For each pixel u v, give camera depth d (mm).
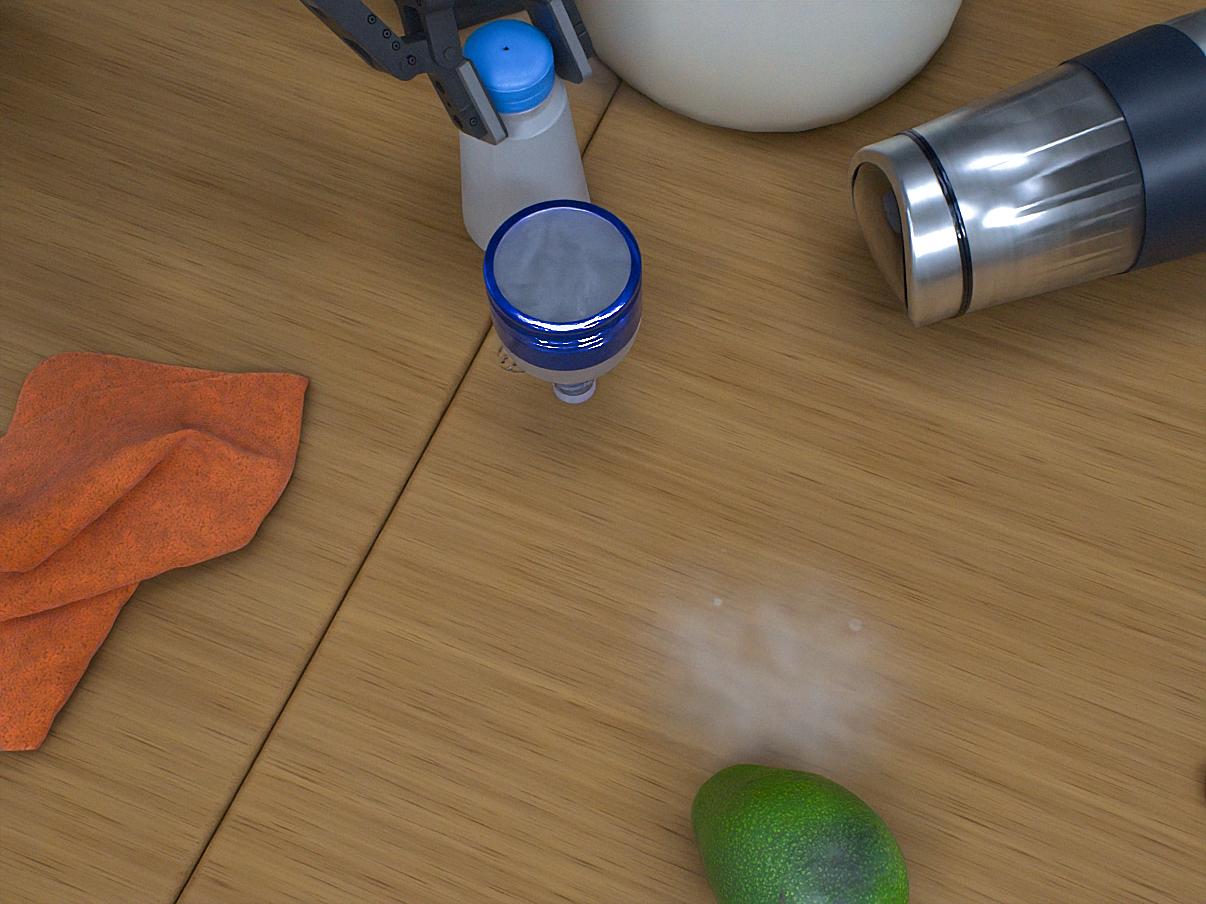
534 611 612
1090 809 576
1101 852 569
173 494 616
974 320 675
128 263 690
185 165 715
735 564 622
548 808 576
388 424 652
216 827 578
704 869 566
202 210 704
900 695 596
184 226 700
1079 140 605
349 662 603
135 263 690
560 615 612
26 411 651
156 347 670
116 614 607
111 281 686
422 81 739
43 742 590
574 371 589
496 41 607
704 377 663
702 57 686
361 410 655
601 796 578
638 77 717
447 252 693
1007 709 594
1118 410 654
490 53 604
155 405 644
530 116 619
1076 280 641
